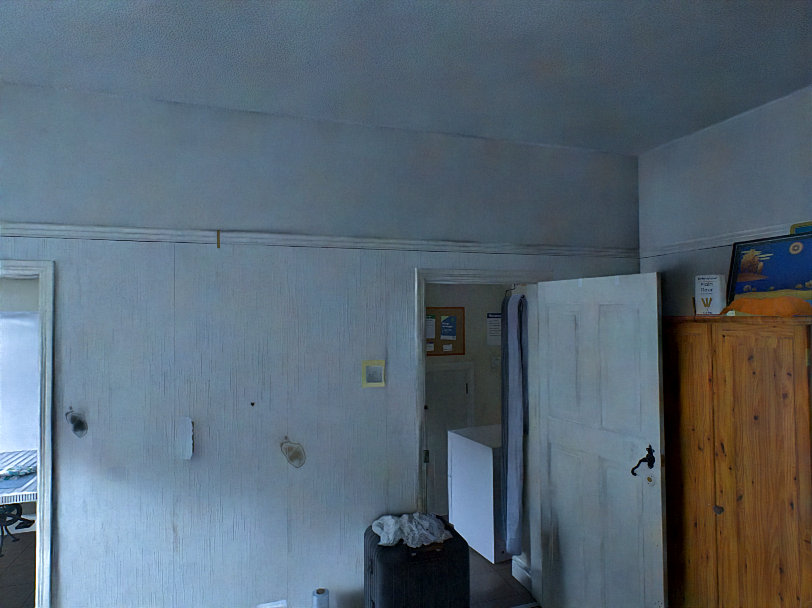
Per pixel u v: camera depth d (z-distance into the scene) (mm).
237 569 2386
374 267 2638
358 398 2594
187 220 2352
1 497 2530
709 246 2710
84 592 2184
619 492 2445
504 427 3330
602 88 2256
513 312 3153
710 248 2721
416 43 1866
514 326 3135
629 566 2395
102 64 2006
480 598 3063
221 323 2389
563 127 2724
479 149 2854
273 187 2482
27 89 2161
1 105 2130
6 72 2068
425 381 2701
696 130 2787
